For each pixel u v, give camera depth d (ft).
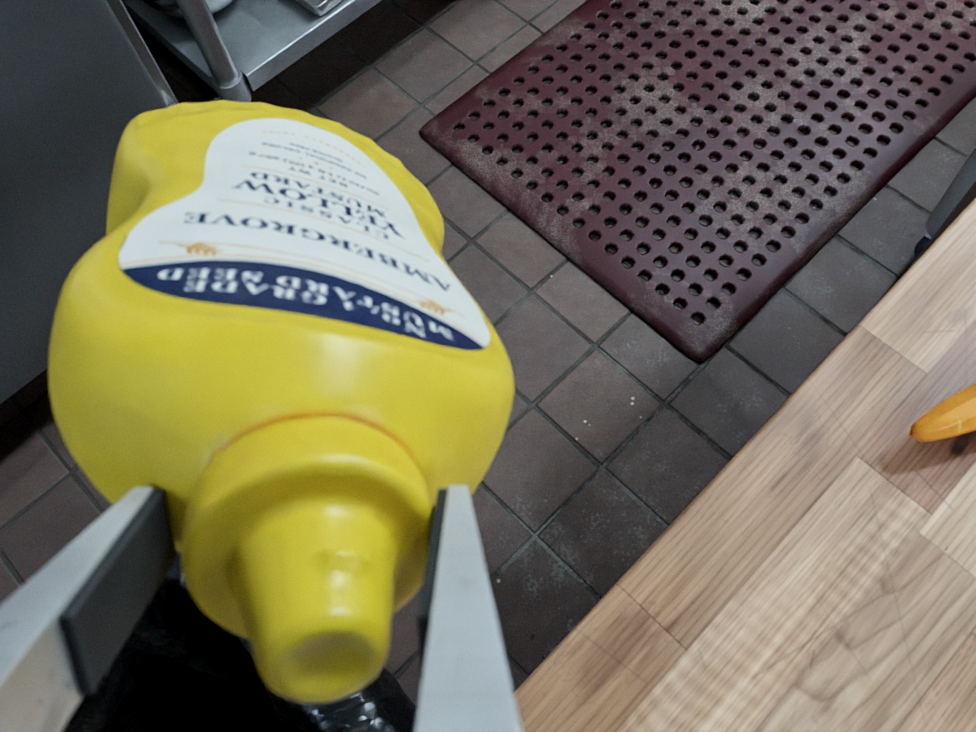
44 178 3.401
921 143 5.232
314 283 0.525
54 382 0.496
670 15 5.771
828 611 1.298
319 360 0.445
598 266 4.951
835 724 1.230
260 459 0.403
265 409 0.432
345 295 0.525
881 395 1.447
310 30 4.822
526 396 4.646
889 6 5.711
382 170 0.810
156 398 0.447
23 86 3.082
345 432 0.425
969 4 5.726
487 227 5.148
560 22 5.825
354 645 0.377
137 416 0.452
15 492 4.546
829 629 1.287
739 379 4.626
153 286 0.489
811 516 1.363
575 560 4.243
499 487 4.425
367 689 1.579
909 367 1.467
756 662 1.271
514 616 4.141
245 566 0.400
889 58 5.511
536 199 5.161
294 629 0.363
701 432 4.511
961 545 1.331
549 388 4.665
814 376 1.469
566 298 4.902
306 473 0.400
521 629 4.113
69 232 3.669
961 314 1.506
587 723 1.246
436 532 0.412
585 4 5.887
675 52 5.623
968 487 1.371
